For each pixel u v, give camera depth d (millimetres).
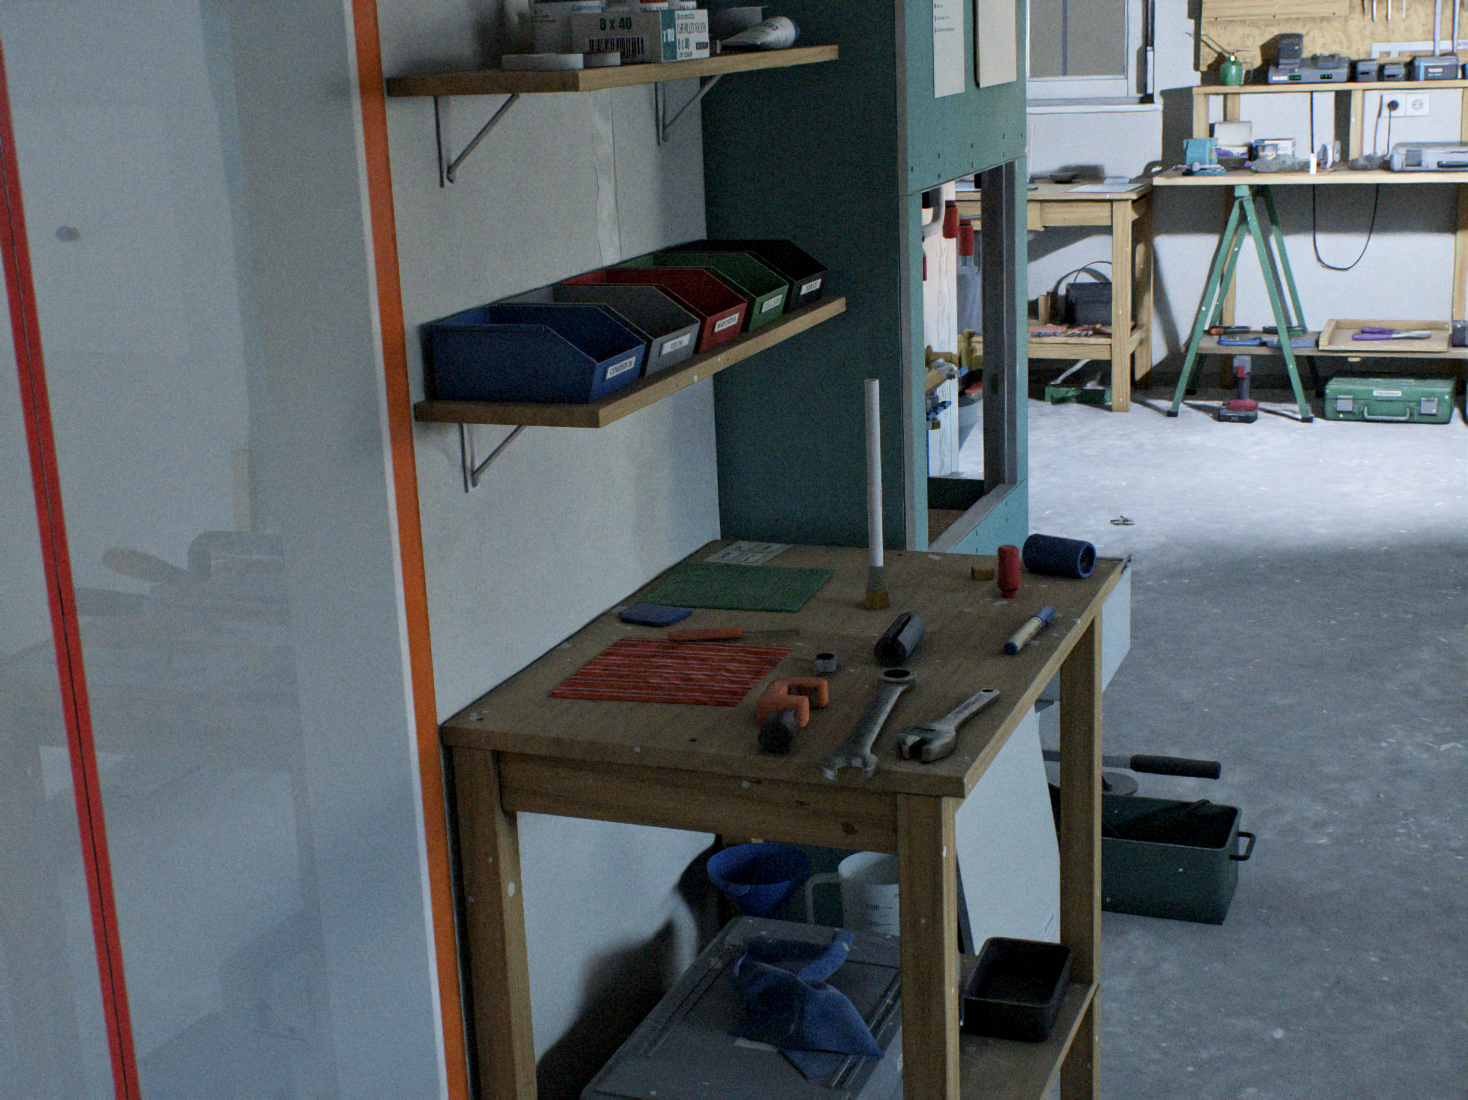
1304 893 3419
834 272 2589
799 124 2556
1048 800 3243
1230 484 6248
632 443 2459
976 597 2401
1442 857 3535
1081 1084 2673
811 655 2214
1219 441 6845
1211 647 4714
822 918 2839
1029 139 7760
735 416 2692
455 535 2062
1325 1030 2969
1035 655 2180
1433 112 7232
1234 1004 3057
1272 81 7204
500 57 2095
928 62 2579
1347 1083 2824
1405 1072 2846
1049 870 3207
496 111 2093
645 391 1994
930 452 3699
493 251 2104
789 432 2669
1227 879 3326
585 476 2340
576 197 2278
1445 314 7392
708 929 2787
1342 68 7124
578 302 2193
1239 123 7441
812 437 2659
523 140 2152
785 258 2544
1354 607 4966
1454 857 3532
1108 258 7790
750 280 2418
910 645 2169
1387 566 5300
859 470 2646
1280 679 4476
